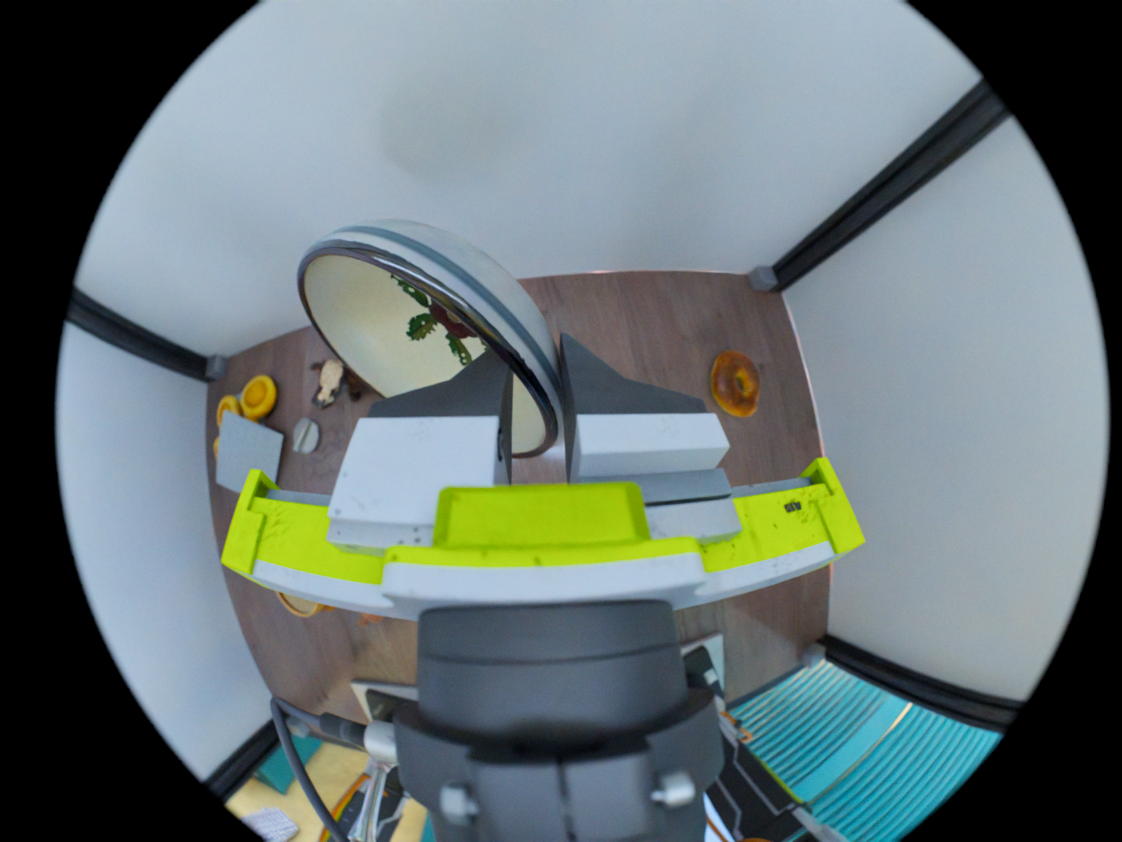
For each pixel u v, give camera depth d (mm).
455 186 262
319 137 137
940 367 246
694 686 355
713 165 273
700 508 66
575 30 114
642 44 128
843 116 156
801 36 80
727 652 430
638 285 499
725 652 430
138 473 144
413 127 174
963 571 187
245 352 385
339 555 58
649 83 169
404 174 223
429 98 151
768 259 487
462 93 156
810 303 479
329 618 351
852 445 434
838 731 401
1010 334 119
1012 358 123
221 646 218
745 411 470
